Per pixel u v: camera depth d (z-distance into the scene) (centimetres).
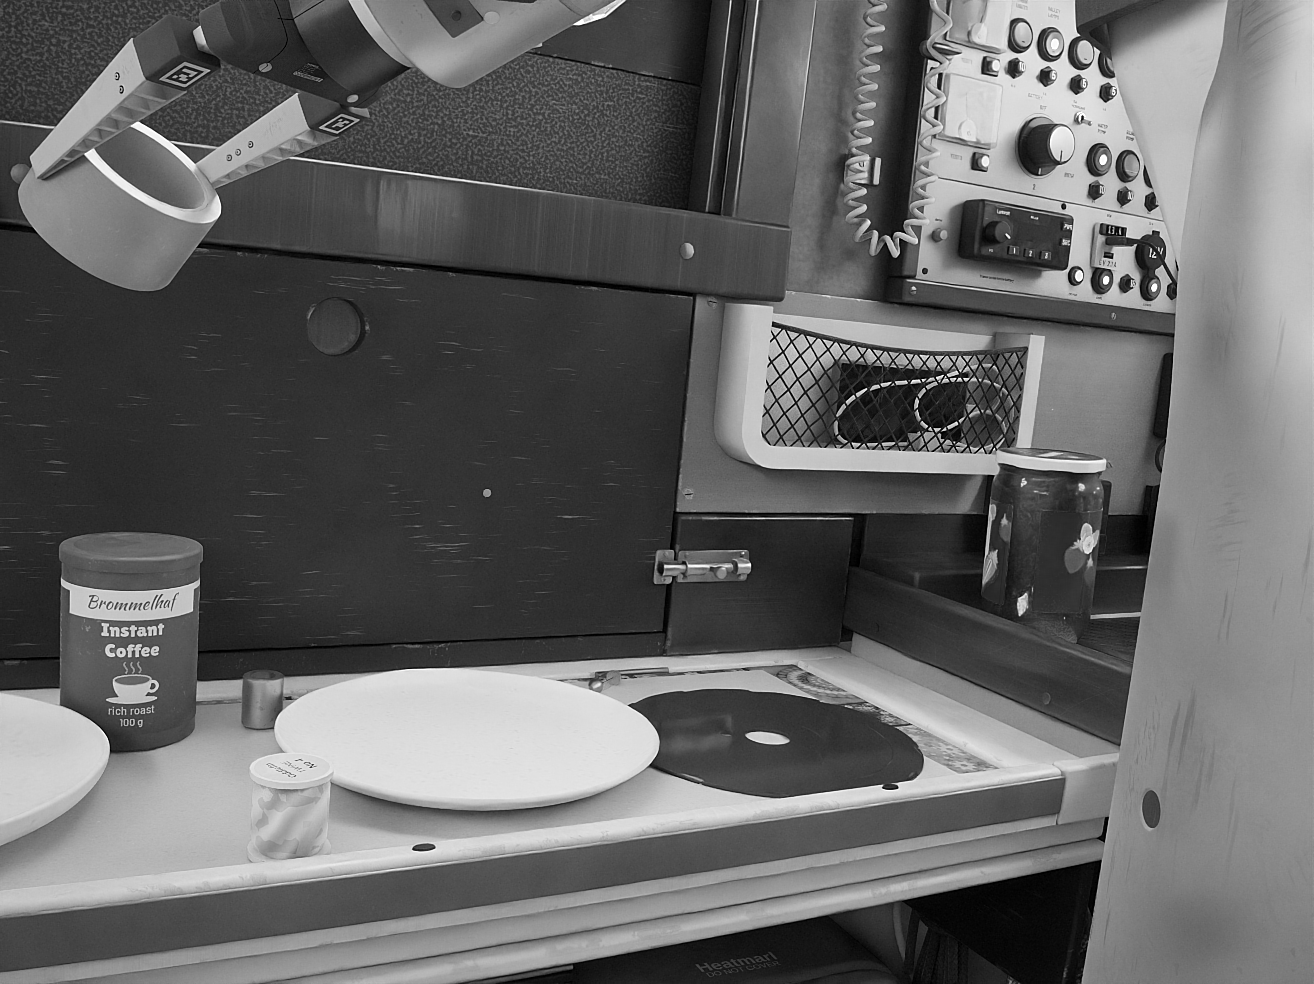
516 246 83.8
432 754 67.9
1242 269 23.6
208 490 77.4
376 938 55.3
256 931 50.8
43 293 71.0
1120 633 101.5
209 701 76.0
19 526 72.4
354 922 52.9
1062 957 81.6
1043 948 83.1
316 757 57.1
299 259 77.8
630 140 92.8
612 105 91.6
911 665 99.5
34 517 72.8
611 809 65.0
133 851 54.7
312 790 54.7
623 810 65.0
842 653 102.1
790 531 99.6
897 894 69.4
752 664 96.9
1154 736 25.7
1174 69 25.9
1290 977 22.3
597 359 88.9
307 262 78.0
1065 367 112.5
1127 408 117.4
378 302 80.6
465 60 52.1
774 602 100.0
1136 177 111.7
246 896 50.4
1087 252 110.2
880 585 99.5
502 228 83.1
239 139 63.3
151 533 71.3
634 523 92.6
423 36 50.5
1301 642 22.2
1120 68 27.1
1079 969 85.5
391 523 83.5
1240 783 23.2
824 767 73.6
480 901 55.7
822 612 102.5
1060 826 76.4
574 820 63.1
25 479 72.2
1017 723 89.0
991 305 104.4
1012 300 105.4
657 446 92.4
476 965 57.2
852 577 102.8
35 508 72.7
